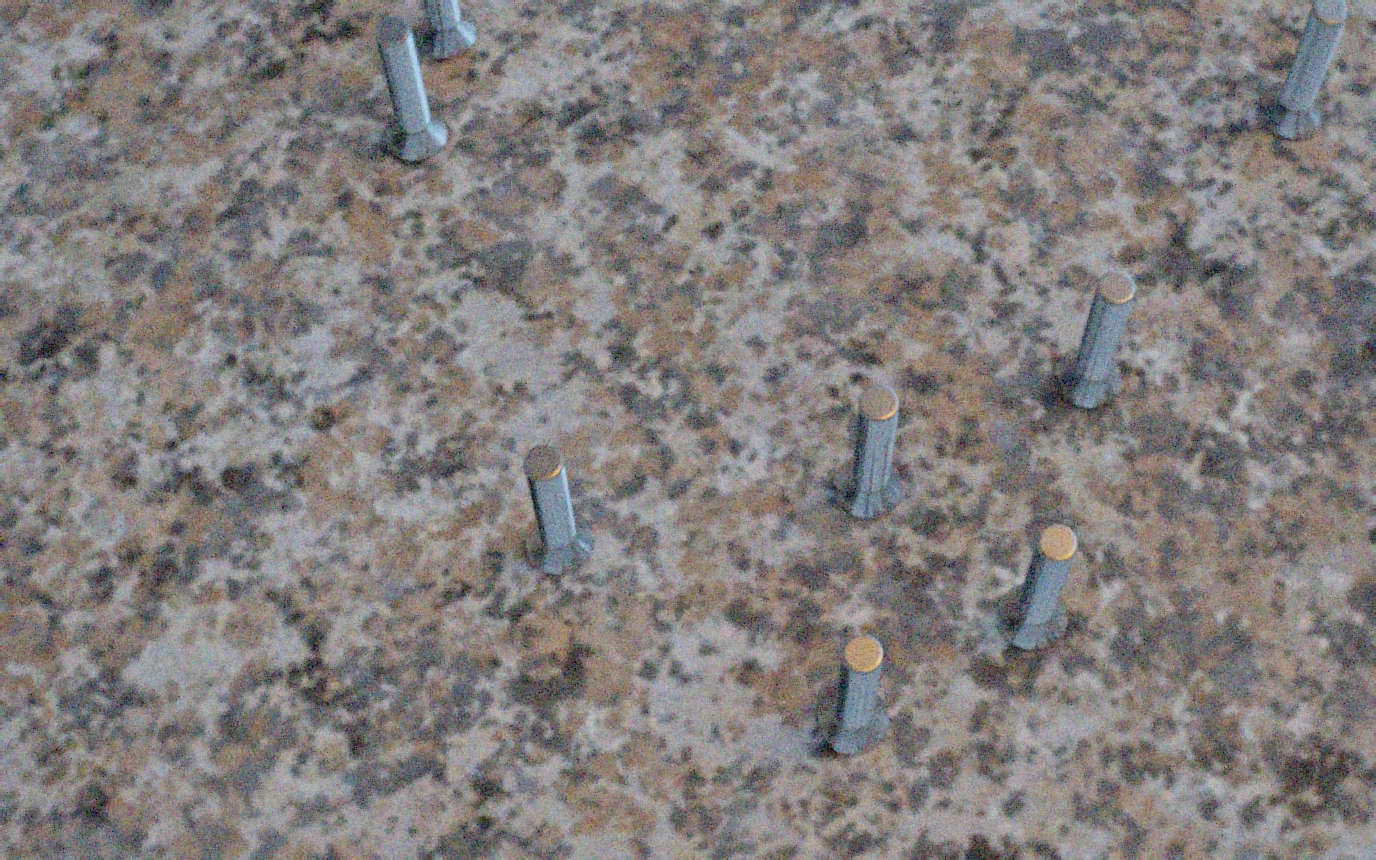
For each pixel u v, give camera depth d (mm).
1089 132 311
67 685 281
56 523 290
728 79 315
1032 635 280
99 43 320
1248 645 281
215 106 315
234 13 321
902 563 286
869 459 277
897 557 287
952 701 279
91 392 298
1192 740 276
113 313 302
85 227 308
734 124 312
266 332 301
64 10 322
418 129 307
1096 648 281
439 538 289
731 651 282
